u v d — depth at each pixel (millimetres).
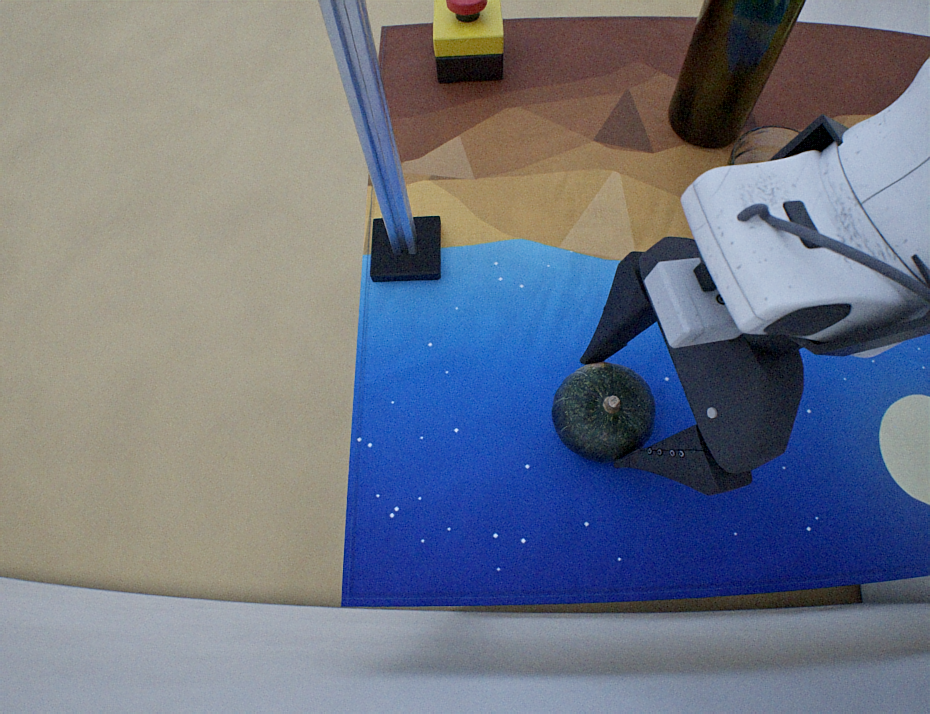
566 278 461
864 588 1156
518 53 567
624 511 388
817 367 421
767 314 183
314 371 1454
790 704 255
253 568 1272
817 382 416
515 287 460
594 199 490
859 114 519
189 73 1935
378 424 421
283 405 1422
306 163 1726
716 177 200
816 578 363
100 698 233
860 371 417
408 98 548
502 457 407
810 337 210
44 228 1699
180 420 1421
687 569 371
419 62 568
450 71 540
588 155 509
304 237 1618
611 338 368
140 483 1361
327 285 1552
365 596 375
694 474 302
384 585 377
